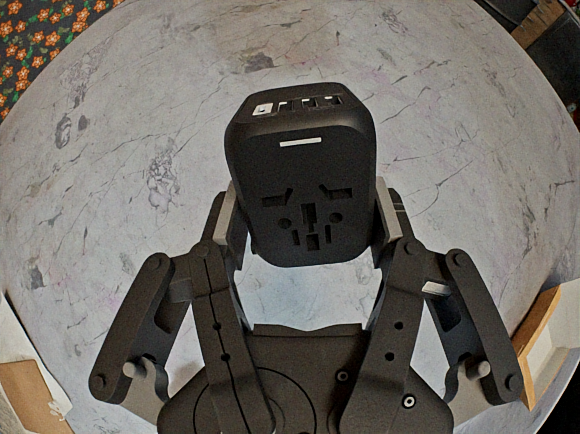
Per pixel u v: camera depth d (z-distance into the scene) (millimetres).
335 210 92
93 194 253
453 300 84
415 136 283
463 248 263
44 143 261
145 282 79
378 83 293
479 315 60
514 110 310
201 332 62
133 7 310
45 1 173
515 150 294
